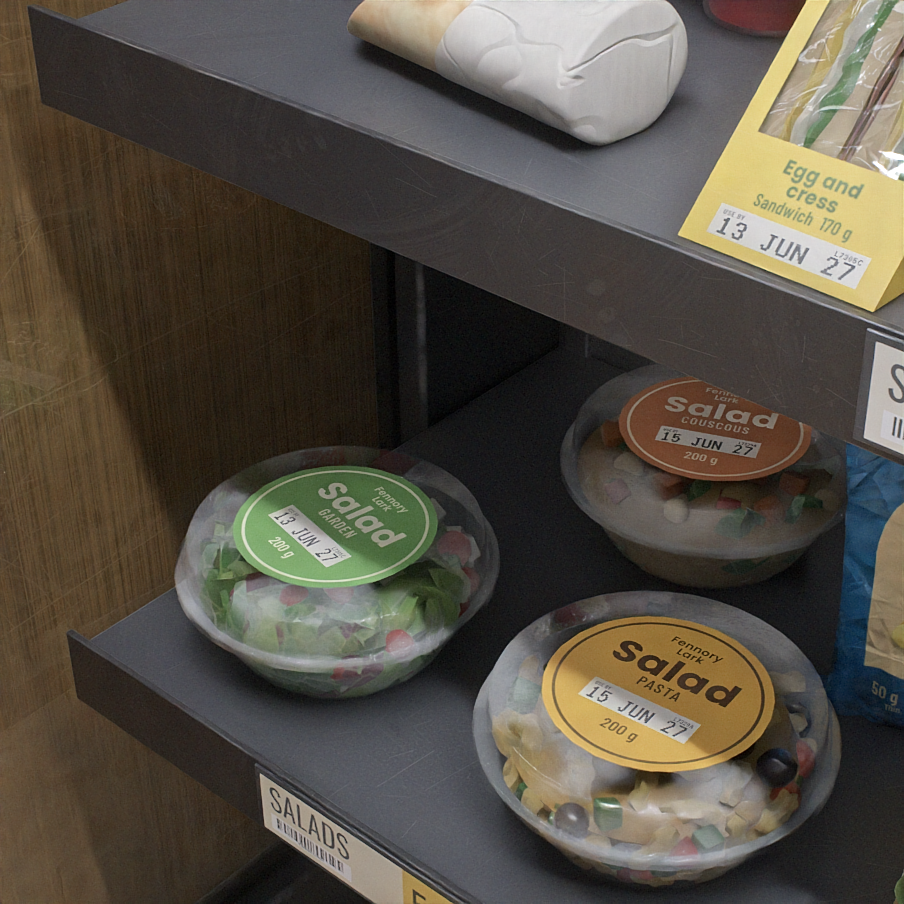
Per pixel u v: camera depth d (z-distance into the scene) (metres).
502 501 0.985
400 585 0.840
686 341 0.571
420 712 0.851
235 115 0.673
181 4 0.763
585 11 0.621
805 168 0.572
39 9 0.729
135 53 0.698
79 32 0.716
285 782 0.801
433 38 0.663
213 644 0.893
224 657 0.885
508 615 0.907
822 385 0.542
